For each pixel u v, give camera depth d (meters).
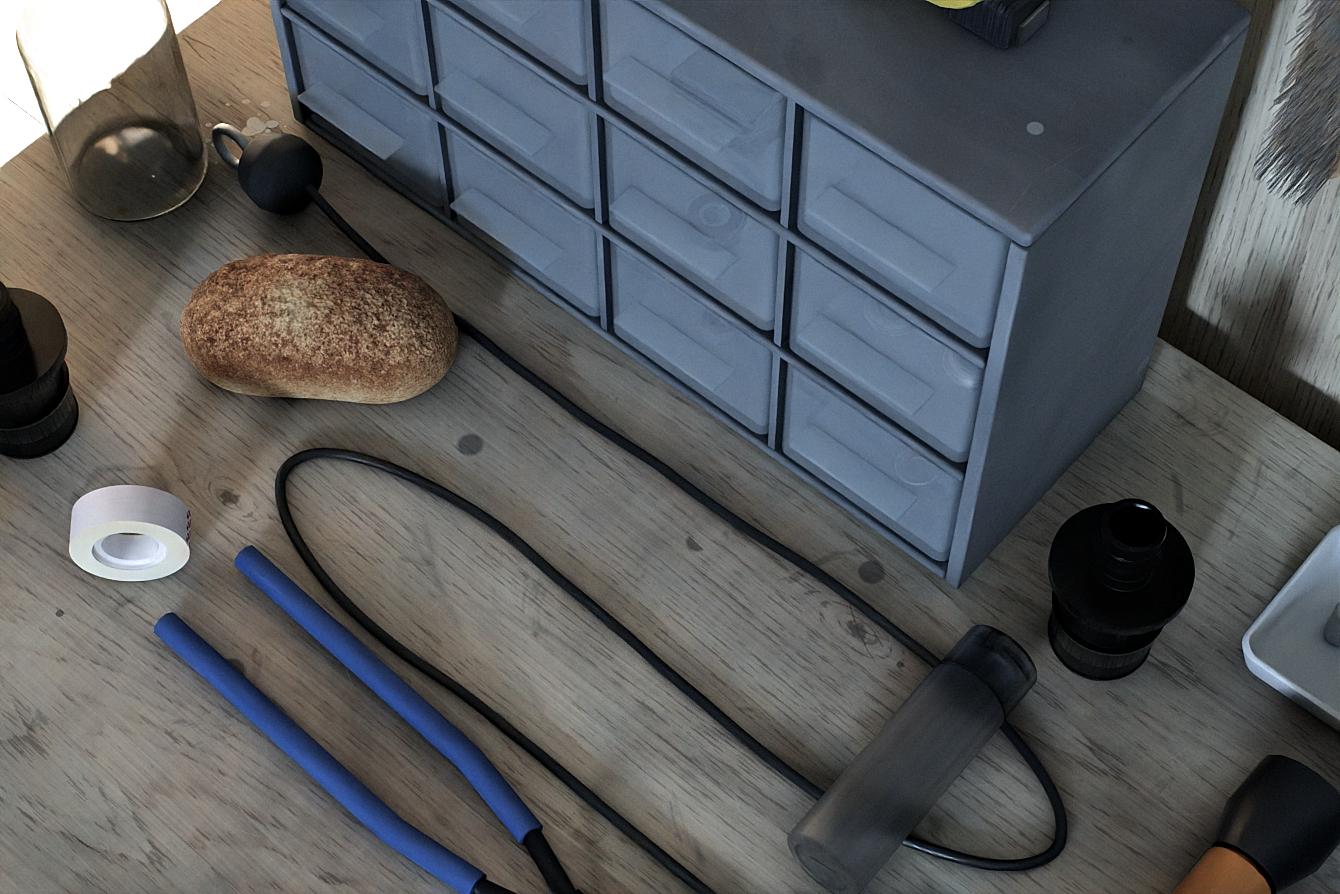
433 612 1.032
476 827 0.974
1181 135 0.899
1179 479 1.069
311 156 1.141
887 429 0.982
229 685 0.999
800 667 1.016
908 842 0.964
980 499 0.976
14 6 2.408
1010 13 0.852
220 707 1.006
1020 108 0.853
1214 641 1.022
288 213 1.148
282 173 1.130
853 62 0.867
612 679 1.013
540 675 1.014
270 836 0.972
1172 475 1.071
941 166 0.838
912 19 0.879
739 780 0.986
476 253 1.146
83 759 0.993
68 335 1.119
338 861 0.966
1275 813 0.928
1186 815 0.975
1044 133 0.846
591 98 0.972
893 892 0.957
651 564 1.045
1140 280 0.977
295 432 1.087
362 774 0.988
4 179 1.174
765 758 0.987
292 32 1.139
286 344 1.060
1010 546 1.050
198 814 0.978
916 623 1.028
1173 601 0.958
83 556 1.020
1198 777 0.985
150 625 1.029
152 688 1.012
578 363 1.108
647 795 0.982
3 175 1.176
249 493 1.068
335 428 1.088
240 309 1.066
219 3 1.242
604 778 0.986
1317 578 1.033
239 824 0.975
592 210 1.046
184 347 1.089
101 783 0.986
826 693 1.008
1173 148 0.900
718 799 0.981
